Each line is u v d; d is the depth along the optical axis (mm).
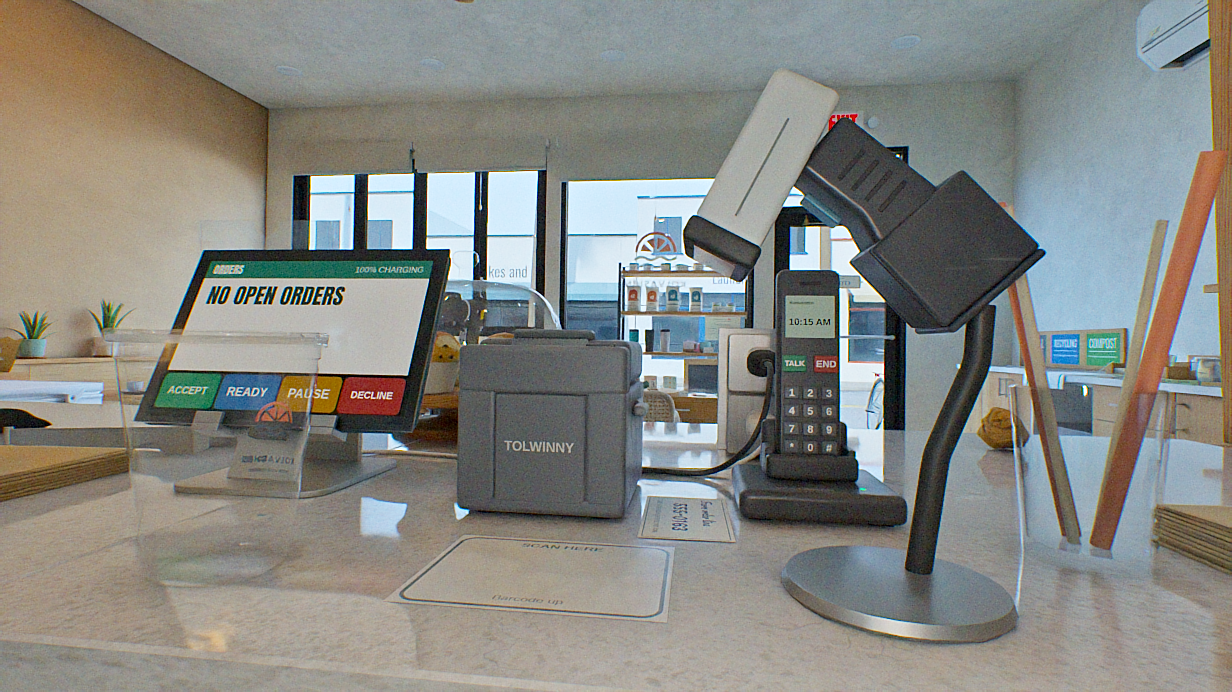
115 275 4060
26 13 3502
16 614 265
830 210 301
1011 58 4313
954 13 3746
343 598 286
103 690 240
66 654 243
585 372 414
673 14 3809
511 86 4921
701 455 671
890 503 407
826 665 233
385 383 506
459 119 5242
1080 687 220
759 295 4887
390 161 5246
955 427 293
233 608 274
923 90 4744
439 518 417
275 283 563
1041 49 4177
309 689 229
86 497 457
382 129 5335
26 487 460
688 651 242
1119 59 3493
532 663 231
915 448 741
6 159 3411
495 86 4926
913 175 287
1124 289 3425
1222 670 234
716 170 4877
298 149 5362
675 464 618
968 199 277
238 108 5122
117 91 4056
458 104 5245
